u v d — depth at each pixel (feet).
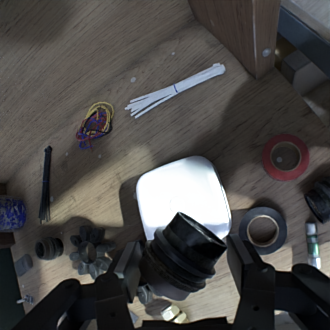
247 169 0.845
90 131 1.197
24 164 1.594
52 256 1.143
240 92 0.906
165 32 1.106
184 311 0.851
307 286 0.220
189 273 0.348
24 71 0.943
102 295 0.264
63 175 1.335
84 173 1.248
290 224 0.732
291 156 0.770
